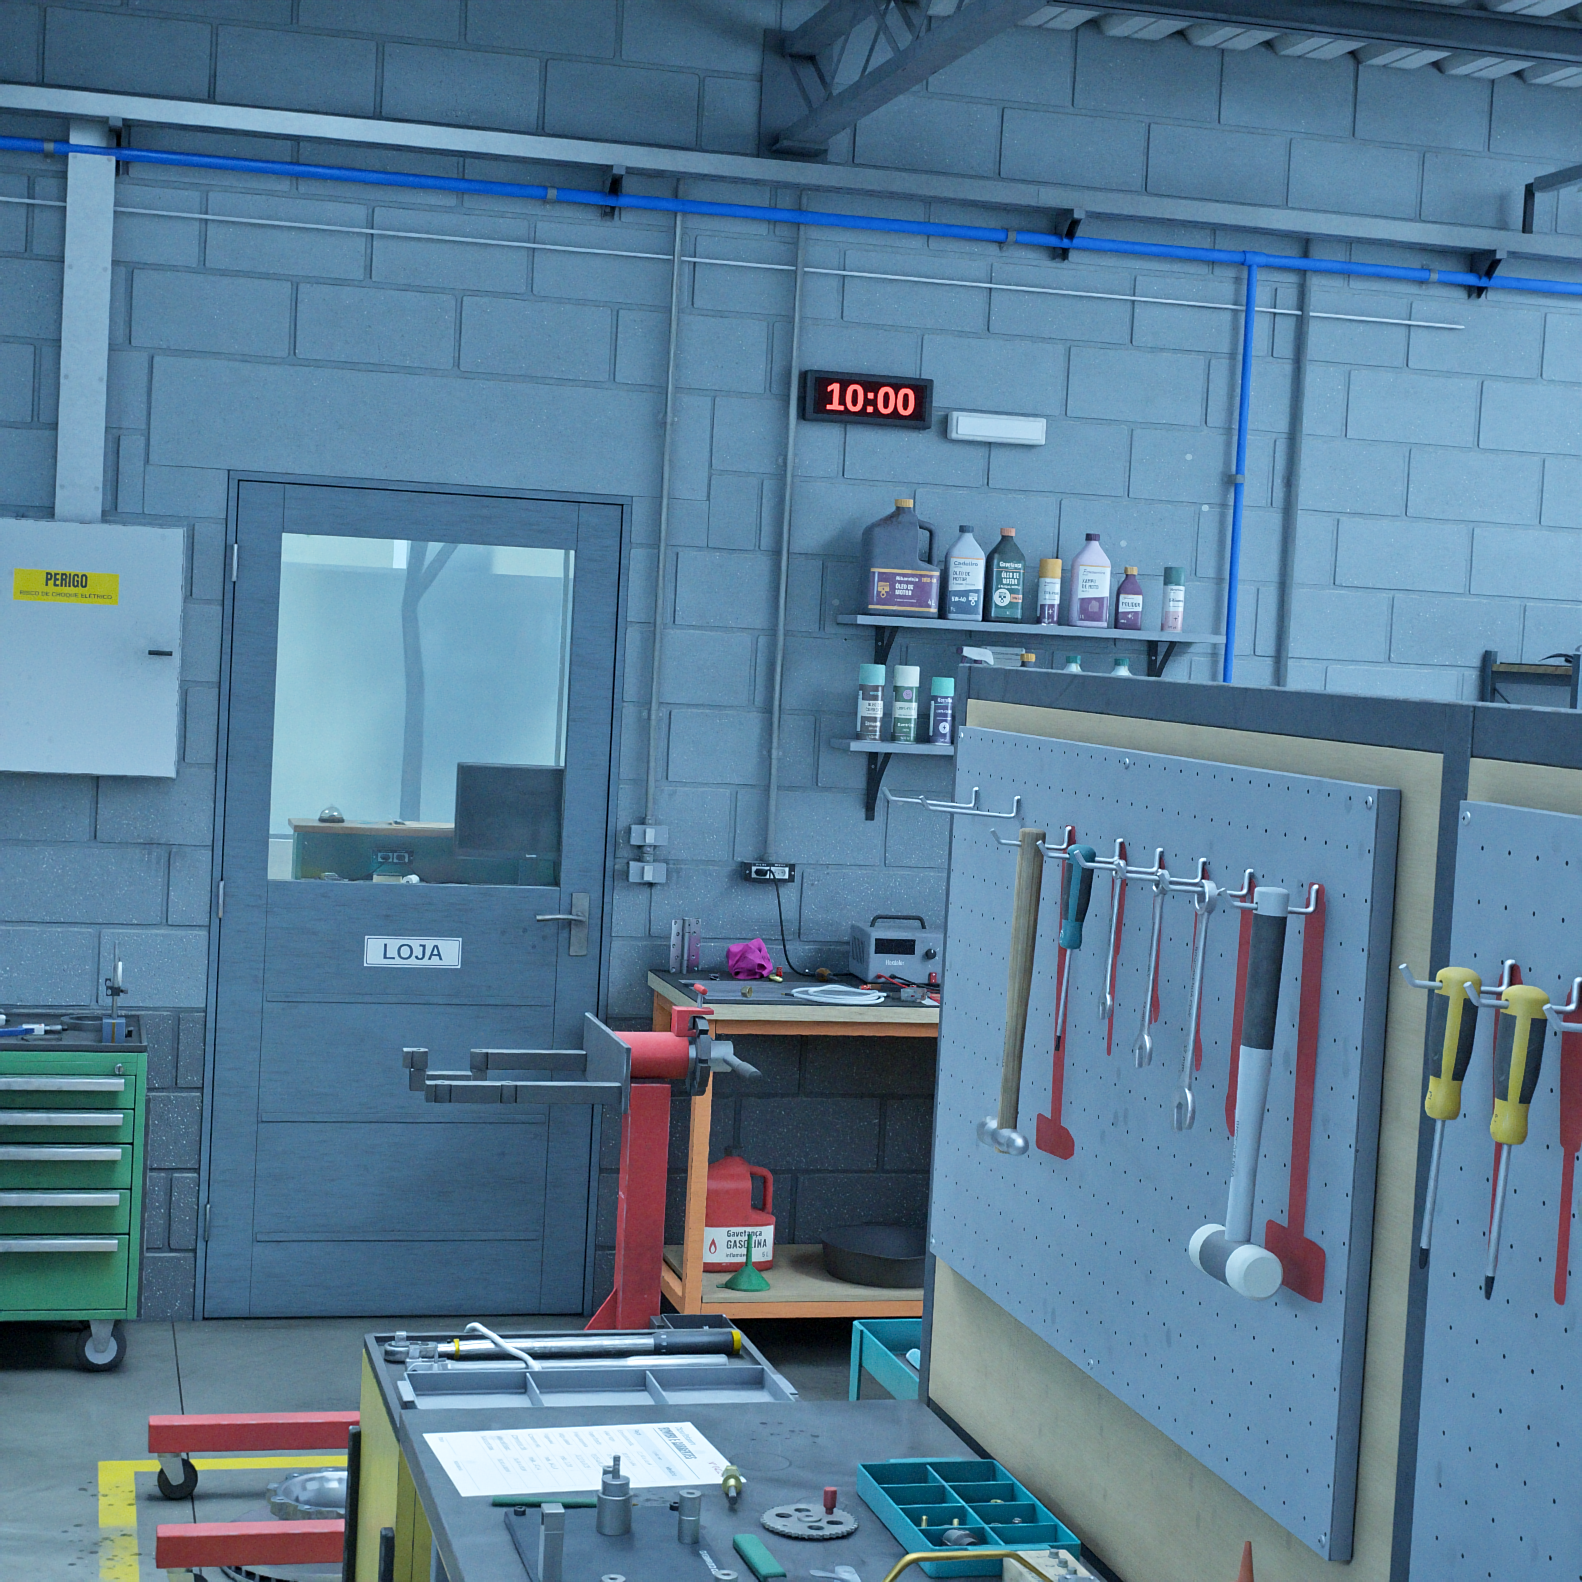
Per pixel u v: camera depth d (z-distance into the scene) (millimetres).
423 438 6765
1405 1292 2053
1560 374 7532
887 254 7032
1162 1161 2464
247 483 6665
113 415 6577
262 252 6639
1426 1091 2031
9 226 6489
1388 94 7351
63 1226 6179
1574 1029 1674
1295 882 2217
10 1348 6428
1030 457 7163
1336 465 7382
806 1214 7141
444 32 6716
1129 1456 2570
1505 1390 1864
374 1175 6851
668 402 6883
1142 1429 2541
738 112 6911
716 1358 3481
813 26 6633
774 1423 3028
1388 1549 2064
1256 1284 2125
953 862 3088
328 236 6676
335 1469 5230
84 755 6470
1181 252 7173
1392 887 2091
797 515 7016
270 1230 6795
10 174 6482
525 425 6826
